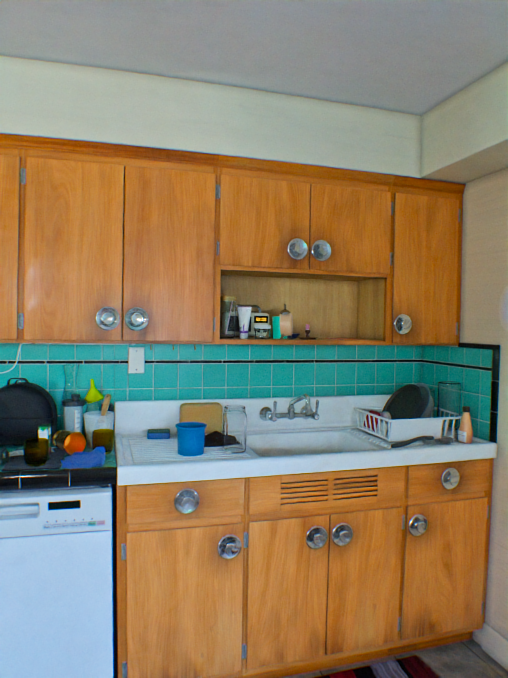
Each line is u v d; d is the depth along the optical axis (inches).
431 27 62.05
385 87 78.93
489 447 83.29
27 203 72.23
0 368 82.73
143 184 76.73
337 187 85.66
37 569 63.10
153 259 77.51
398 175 88.57
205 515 70.93
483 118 74.13
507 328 82.63
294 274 89.54
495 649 82.54
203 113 78.55
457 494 83.22
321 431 95.44
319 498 75.74
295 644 75.45
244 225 81.34
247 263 81.68
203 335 80.05
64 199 73.63
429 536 81.47
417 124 89.23
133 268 76.72
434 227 91.23
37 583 63.20
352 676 78.38
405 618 80.76
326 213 85.24
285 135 82.41
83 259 74.66
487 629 84.56
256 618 73.55
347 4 58.03
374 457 77.25
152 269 77.52
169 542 69.62
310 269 84.78
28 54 69.98
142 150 76.36
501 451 83.51
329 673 79.57
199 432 74.94
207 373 92.50
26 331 72.76
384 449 82.13
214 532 71.37
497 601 83.28
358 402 99.86
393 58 69.99
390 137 87.79
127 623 68.34
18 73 70.90
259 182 81.81
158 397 90.15
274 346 95.92
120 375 88.20
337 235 85.92
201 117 78.48
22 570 62.59
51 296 73.57
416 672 79.34
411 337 90.56
